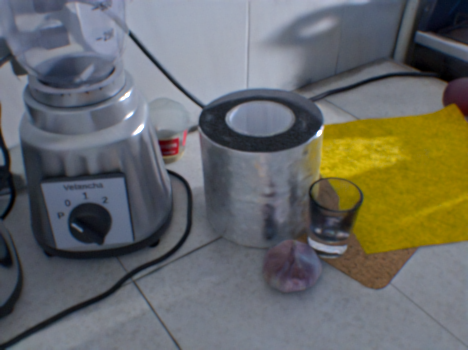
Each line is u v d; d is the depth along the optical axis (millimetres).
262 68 754
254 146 461
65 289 486
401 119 740
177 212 577
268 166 460
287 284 461
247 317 459
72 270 506
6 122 559
